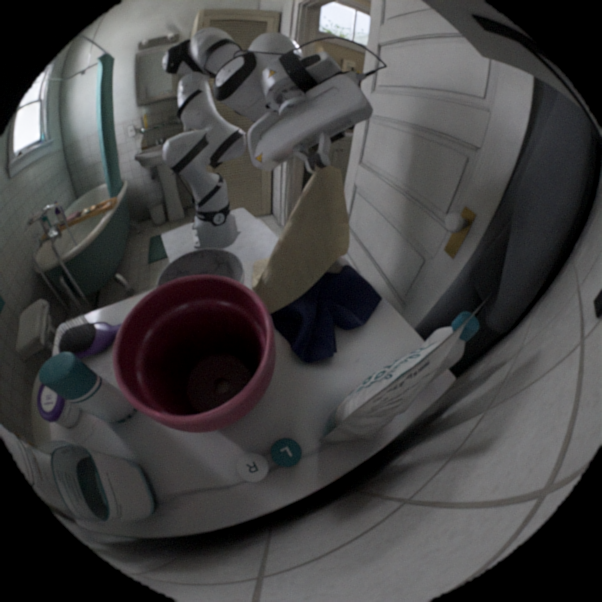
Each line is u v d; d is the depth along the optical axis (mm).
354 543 69
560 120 93
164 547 104
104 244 1073
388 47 489
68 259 778
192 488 154
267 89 249
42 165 750
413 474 128
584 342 53
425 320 543
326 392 255
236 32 911
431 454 144
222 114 1407
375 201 869
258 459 180
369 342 311
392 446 284
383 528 72
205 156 510
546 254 198
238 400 126
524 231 222
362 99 208
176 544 122
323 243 320
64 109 759
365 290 364
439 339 215
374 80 643
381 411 118
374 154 805
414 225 662
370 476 198
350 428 148
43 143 640
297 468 188
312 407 240
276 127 283
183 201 2311
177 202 2076
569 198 137
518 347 188
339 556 59
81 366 126
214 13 687
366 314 346
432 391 256
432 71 382
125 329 153
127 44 714
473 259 399
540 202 185
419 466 137
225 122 509
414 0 220
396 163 689
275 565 64
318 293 333
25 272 664
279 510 229
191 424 112
